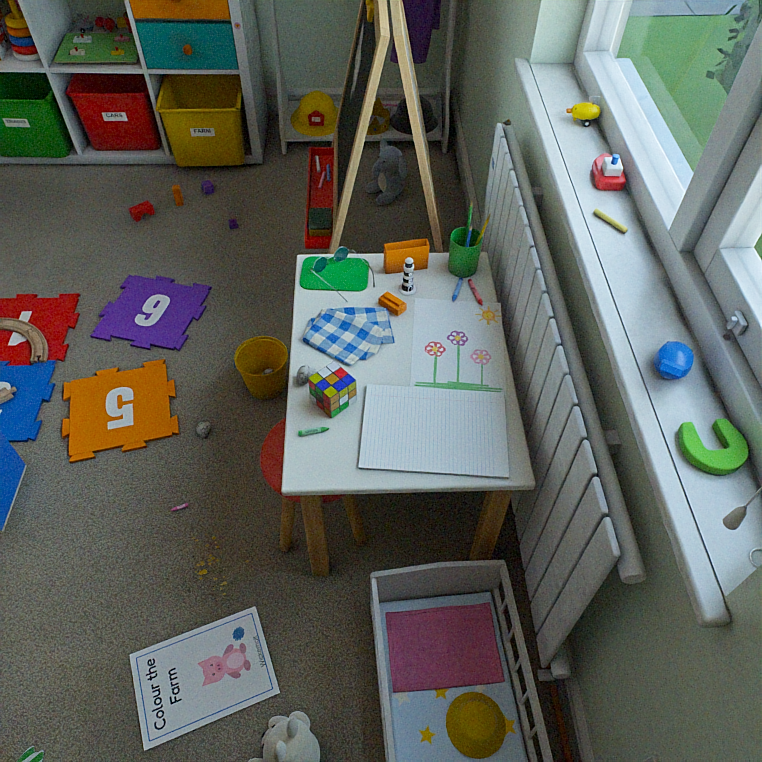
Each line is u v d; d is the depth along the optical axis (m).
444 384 1.475
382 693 1.313
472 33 2.557
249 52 2.542
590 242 1.288
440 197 2.702
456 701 1.417
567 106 1.604
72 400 2.017
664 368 1.035
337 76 2.970
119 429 1.953
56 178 2.735
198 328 2.226
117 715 1.489
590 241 1.290
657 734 1.062
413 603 1.552
